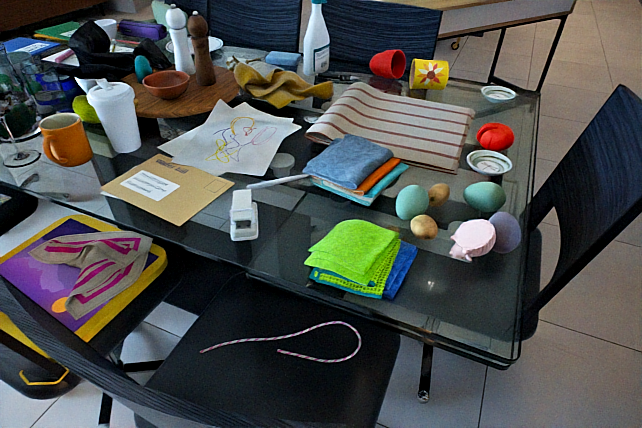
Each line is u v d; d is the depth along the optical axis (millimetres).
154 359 1395
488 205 789
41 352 868
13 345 718
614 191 851
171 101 1109
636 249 1826
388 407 1279
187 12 2245
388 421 1247
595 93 3106
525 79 3301
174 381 847
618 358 1416
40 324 459
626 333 1493
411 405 1285
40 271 1039
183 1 2238
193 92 1154
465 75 3352
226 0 1841
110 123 917
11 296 478
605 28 4398
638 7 5096
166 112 1060
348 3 1580
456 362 1398
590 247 745
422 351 1429
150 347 1430
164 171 915
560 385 1340
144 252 1093
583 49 3872
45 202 2037
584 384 1343
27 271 1039
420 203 770
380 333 939
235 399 819
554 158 2398
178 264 1102
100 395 1299
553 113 2843
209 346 909
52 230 1156
